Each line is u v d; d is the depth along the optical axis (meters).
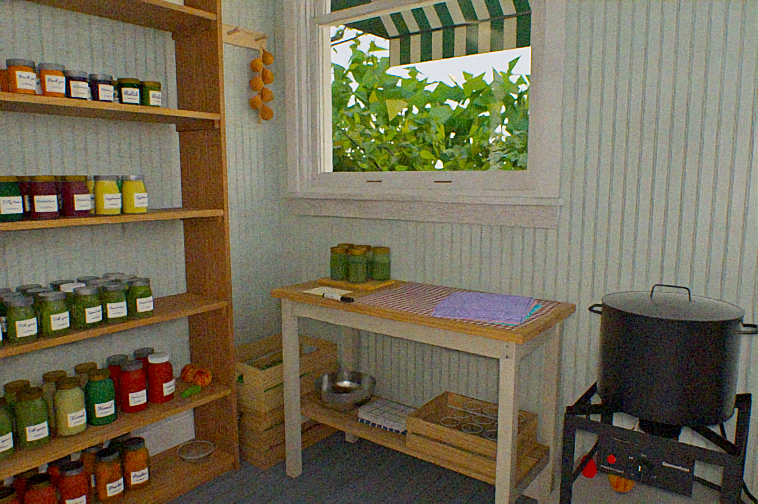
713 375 1.226
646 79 1.631
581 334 1.839
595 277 1.790
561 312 1.706
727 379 1.242
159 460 2.152
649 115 1.638
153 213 1.834
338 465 2.235
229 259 2.084
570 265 1.836
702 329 1.208
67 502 1.744
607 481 1.617
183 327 2.291
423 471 2.188
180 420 2.297
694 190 1.588
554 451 1.868
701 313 1.244
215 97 2.003
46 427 1.664
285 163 2.604
